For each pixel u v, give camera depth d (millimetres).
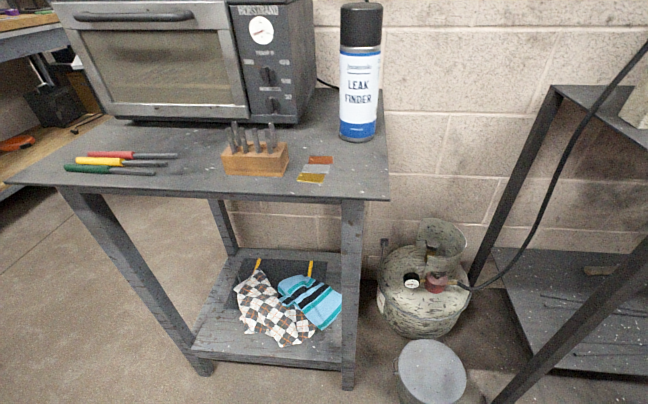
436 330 985
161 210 1757
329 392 992
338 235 1186
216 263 1434
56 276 1386
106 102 568
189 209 1761
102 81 545
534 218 1041
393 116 853
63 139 2010
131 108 572
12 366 1072
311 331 920
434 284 843
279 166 448
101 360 1084
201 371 993
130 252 636
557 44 706
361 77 470
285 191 431
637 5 645
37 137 2040
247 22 472
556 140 855
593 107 579
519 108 807
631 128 533
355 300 642
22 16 1671
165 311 763
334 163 491
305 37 599
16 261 1461
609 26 675
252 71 520
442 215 1071
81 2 464
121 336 1154
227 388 1006
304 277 1041
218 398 983
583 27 681
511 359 1068
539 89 773
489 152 898
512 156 899
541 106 766
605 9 655
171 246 1527
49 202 1832
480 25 695
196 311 1234
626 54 705
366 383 1012
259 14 463
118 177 466
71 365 1072
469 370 1040
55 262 1453
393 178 989
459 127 856
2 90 2022
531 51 719
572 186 946
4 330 1180
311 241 1222
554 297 900
